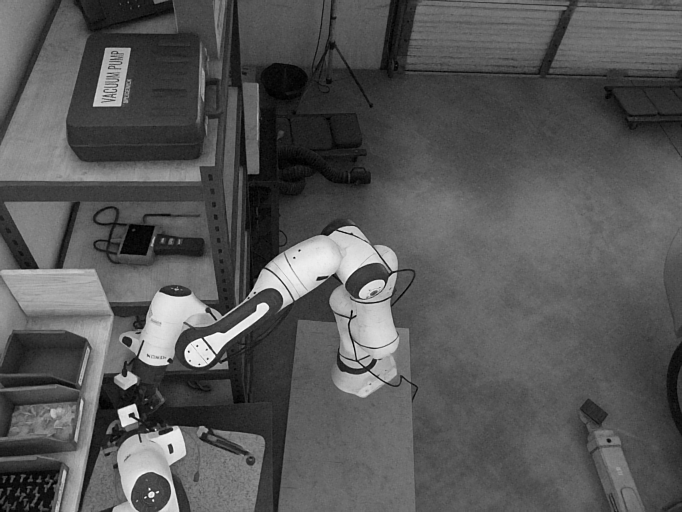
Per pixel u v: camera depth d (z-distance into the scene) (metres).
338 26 4.233
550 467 2.662
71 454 1.081
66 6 1.490
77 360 1.196
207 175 1.108
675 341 3.167
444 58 4.509
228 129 1.882
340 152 3.746
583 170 4.004
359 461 1.741
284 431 2.658
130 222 1.600
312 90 4.306
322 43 4.330
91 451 1.632
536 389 2.907
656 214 3.790
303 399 1.850
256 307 1.240
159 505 1.018
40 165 1.128
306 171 3.559
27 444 1.036
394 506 1.669
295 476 1.697
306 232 3.426
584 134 4.262
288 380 2.819
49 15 1.486
